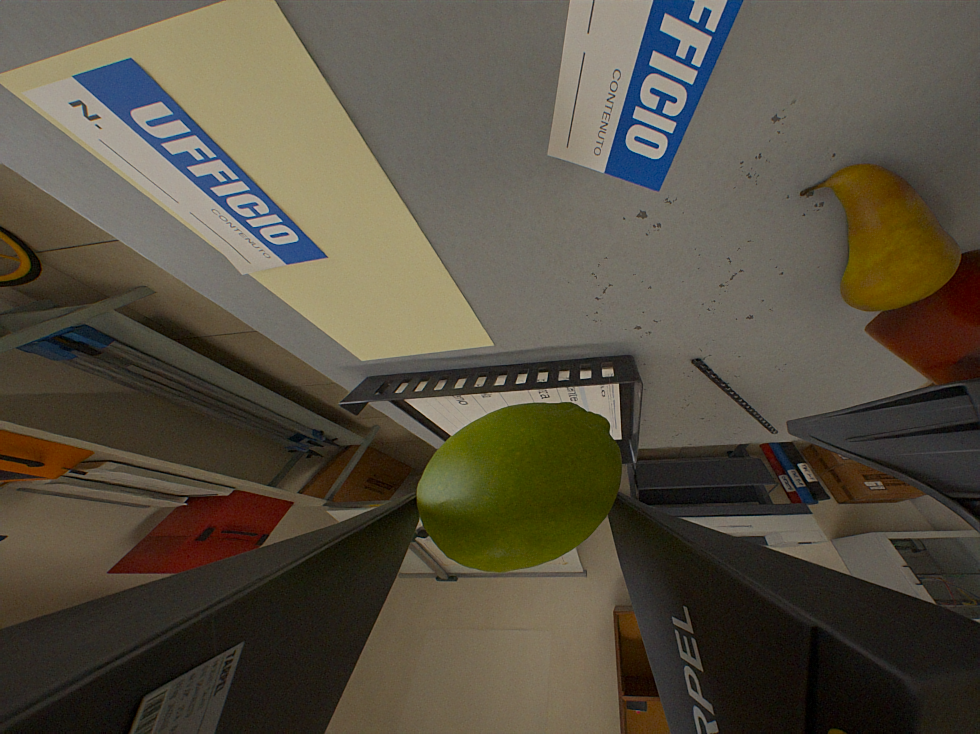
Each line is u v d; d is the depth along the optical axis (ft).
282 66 0.453
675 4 0.407
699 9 0.411
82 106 0.489
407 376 1.111
